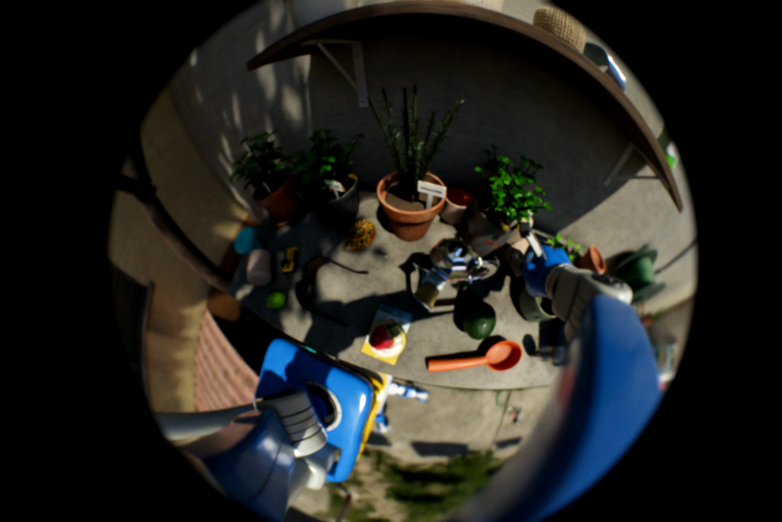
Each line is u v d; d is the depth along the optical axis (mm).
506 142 294
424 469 595
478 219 352
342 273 412
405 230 389
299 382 288
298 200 484
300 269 417
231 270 867
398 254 434
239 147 404
